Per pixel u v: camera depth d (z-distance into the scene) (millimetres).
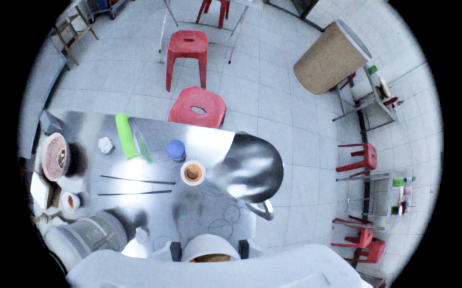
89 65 1027
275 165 285
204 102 785
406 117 1023
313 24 2362
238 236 388
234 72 1431
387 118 1368
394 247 758
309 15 2165
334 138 1616
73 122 319
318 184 1392
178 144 339
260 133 1339
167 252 109
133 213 329
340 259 68
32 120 514
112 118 368
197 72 1324
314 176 1398
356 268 1178
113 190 326
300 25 2223
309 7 2000
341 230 1359
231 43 1536
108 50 1124
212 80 1343
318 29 2446
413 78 796
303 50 1923
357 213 1496
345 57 991
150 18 1364
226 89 1357
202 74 1079
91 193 300
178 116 730
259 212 295
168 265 79
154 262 79
